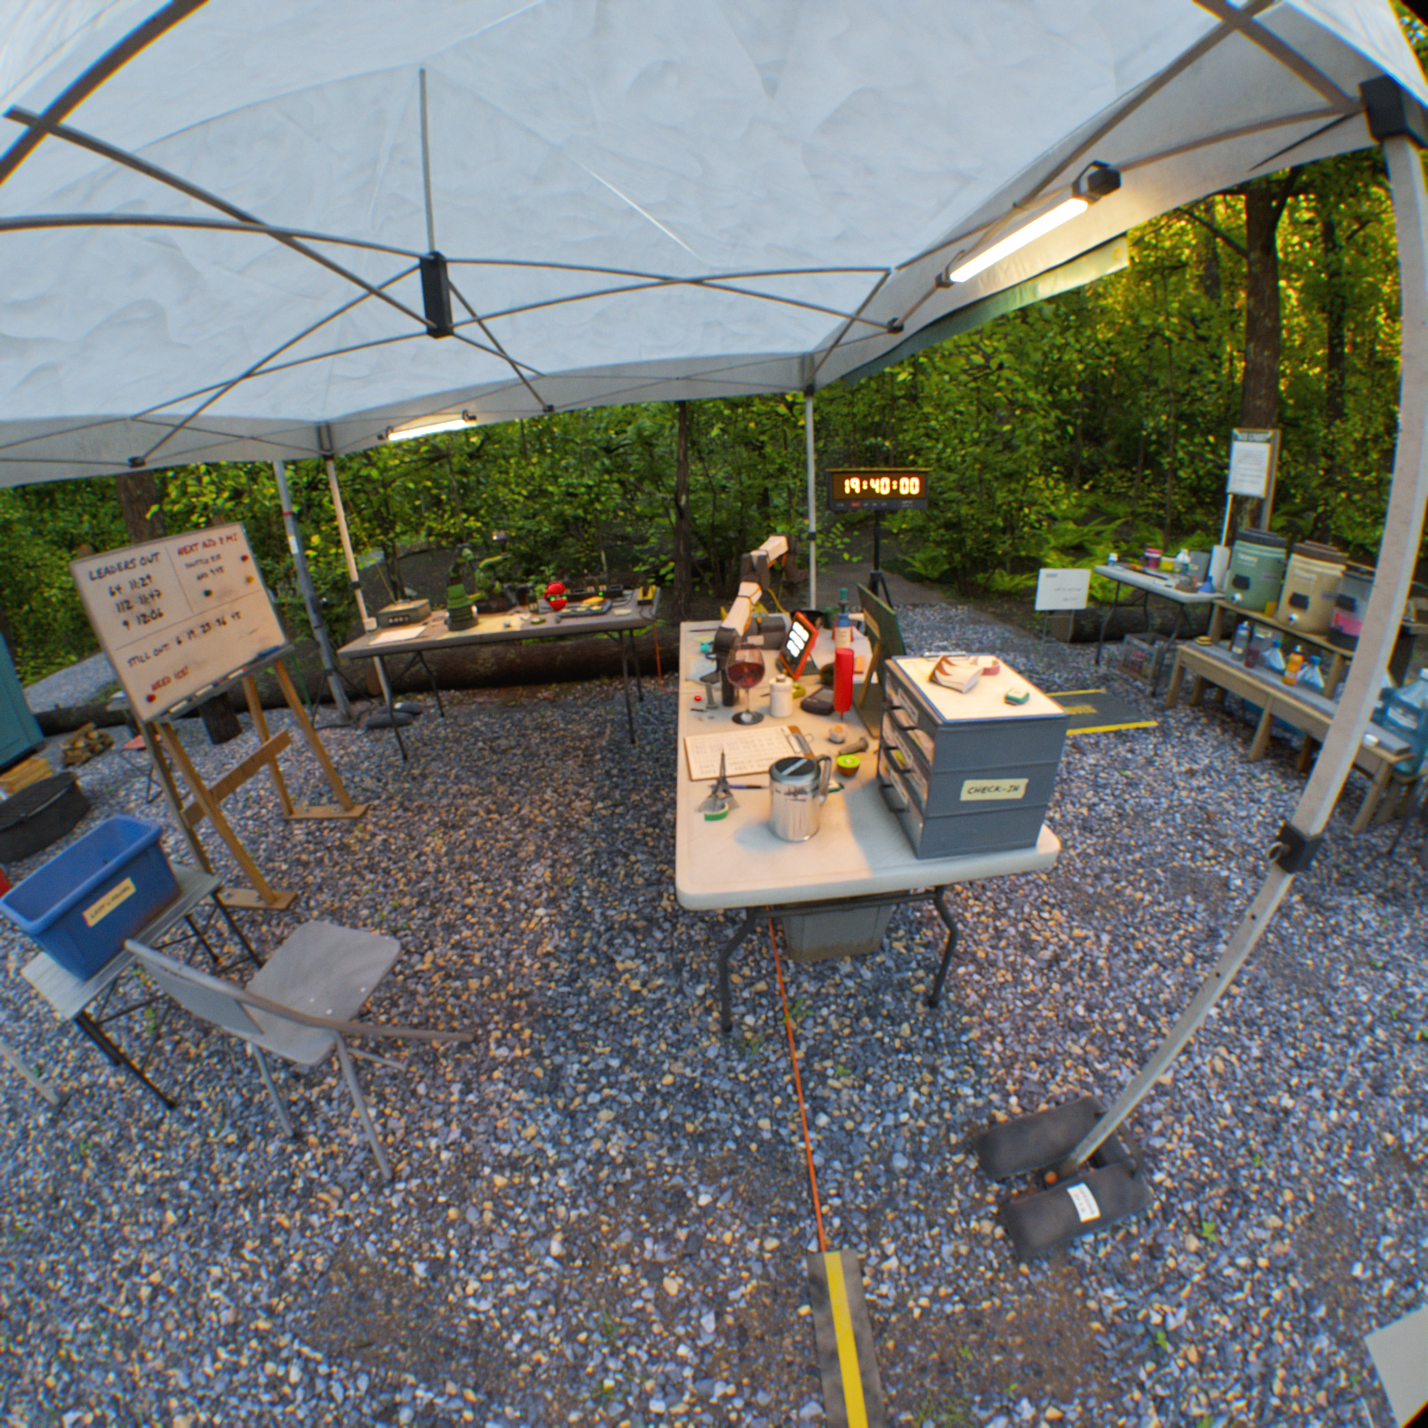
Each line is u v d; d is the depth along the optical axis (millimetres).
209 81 451
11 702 3390
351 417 2813
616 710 3517
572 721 3415
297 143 1000
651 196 1573
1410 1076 699
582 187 1626
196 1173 908
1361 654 373
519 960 1692
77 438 1256
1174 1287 592
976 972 1492
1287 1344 362
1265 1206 650
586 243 1890
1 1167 668
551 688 3967
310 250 790
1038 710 822
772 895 932
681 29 701
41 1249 533
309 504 24501
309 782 2897
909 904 1794
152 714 1488
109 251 814
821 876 937
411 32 624
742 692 1724
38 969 932
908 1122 1108
